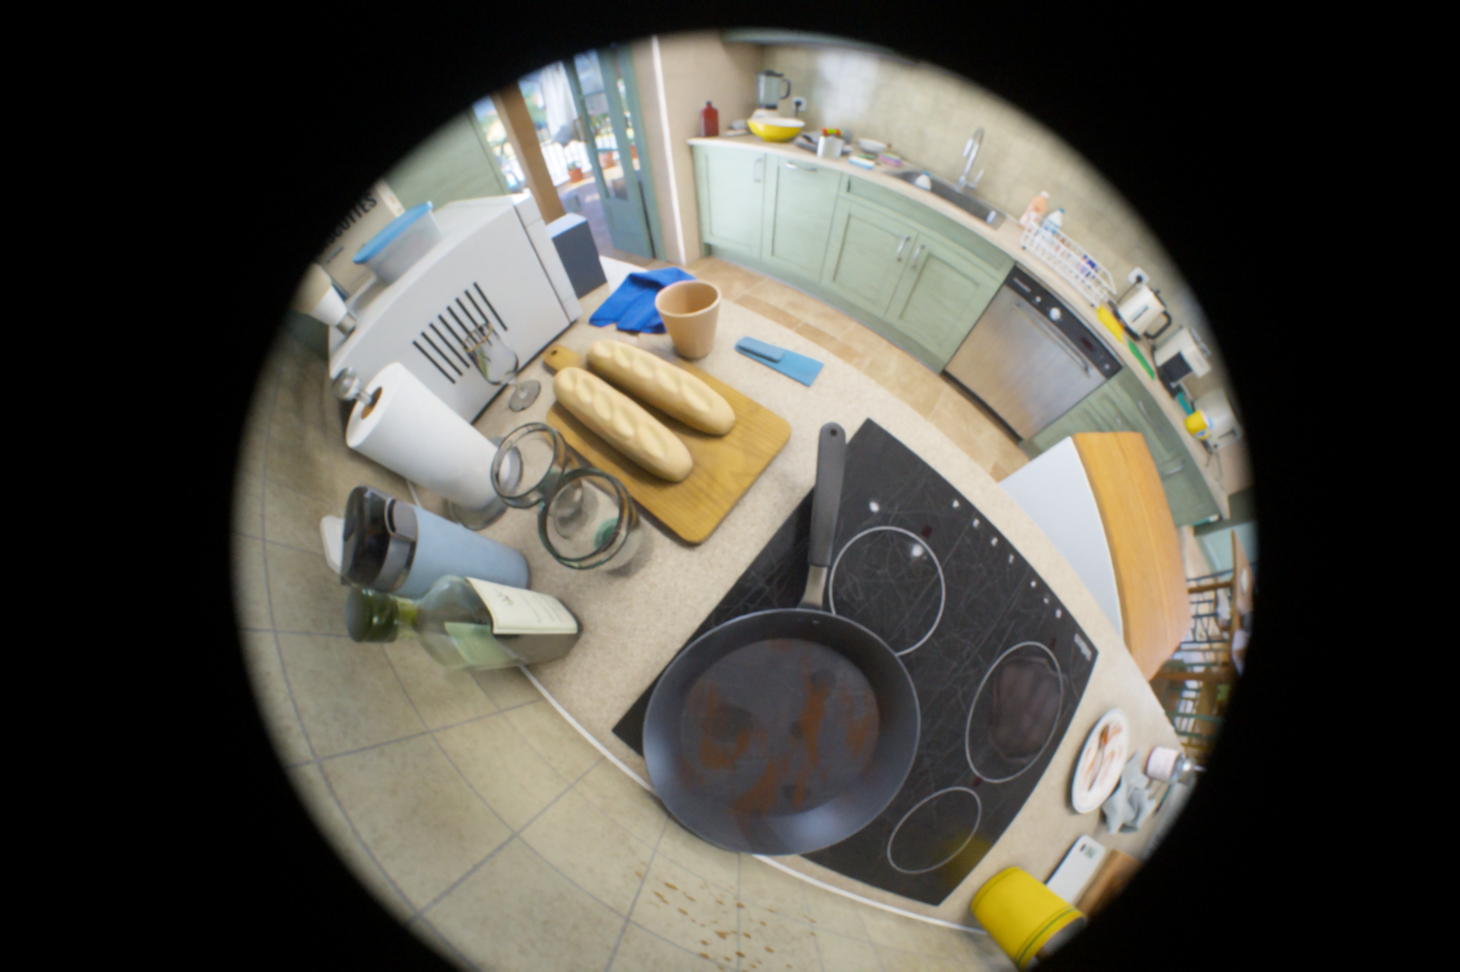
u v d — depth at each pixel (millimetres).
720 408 378
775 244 1395
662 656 366
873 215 933
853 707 343
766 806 315
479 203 245
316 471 179
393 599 126
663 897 167
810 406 438
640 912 140
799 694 347
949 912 256
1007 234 690
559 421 413
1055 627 363
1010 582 379
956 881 271
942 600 375
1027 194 612
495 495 392
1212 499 510
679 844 255
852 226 1051
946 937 212
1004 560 386
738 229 1410
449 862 83
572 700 350
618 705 351
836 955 157
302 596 107
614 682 358
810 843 269
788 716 342
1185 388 595
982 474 421
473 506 373
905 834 302
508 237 253
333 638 120
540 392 447
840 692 347
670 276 479
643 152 931
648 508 386
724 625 317
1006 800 303
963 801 310
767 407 436
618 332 473
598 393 372
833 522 325
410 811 90
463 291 261
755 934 164
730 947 138
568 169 2213
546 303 394
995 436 1473
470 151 232
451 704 200
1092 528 595
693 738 335
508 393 450
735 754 331
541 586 381
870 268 1215
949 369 1413
